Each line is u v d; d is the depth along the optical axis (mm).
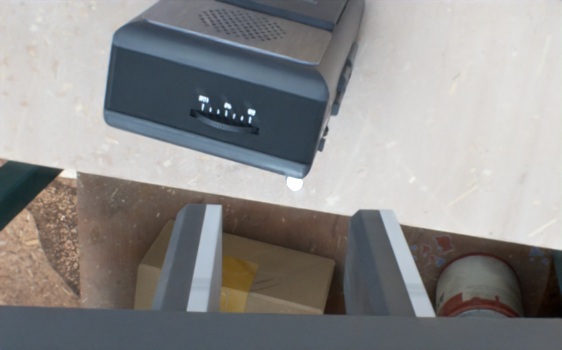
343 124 354
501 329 100
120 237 1141
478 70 333
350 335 97
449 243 1051
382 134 353
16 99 378
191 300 124
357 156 360
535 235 360
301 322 99
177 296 125
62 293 1447
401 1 327
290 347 95
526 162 346
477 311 942
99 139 380
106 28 355
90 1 351
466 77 335
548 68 327
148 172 382
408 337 97
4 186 853
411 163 356
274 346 95
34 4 356
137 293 1016
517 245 1035
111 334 95
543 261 1038
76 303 1451
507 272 1023
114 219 1130
